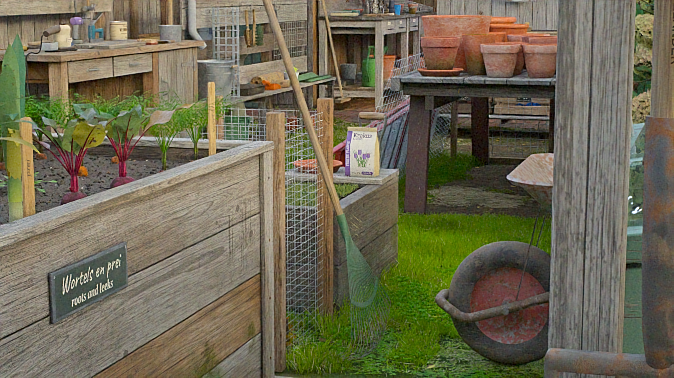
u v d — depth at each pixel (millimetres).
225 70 8096
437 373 3696
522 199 6682
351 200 4392
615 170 1022
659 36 916
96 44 6797
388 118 6416
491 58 6058
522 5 9565
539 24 9549
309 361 3710
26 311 2287
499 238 5577
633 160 1637
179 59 7533
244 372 3403
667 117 919
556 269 1050
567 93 1024
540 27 9550
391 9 12601
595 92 1017
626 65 1006
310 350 3839
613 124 1016
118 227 2629
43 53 6267
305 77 10122
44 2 7167
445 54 6129
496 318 3775
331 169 4095
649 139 929
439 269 4949
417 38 13031
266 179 3450
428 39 6122
